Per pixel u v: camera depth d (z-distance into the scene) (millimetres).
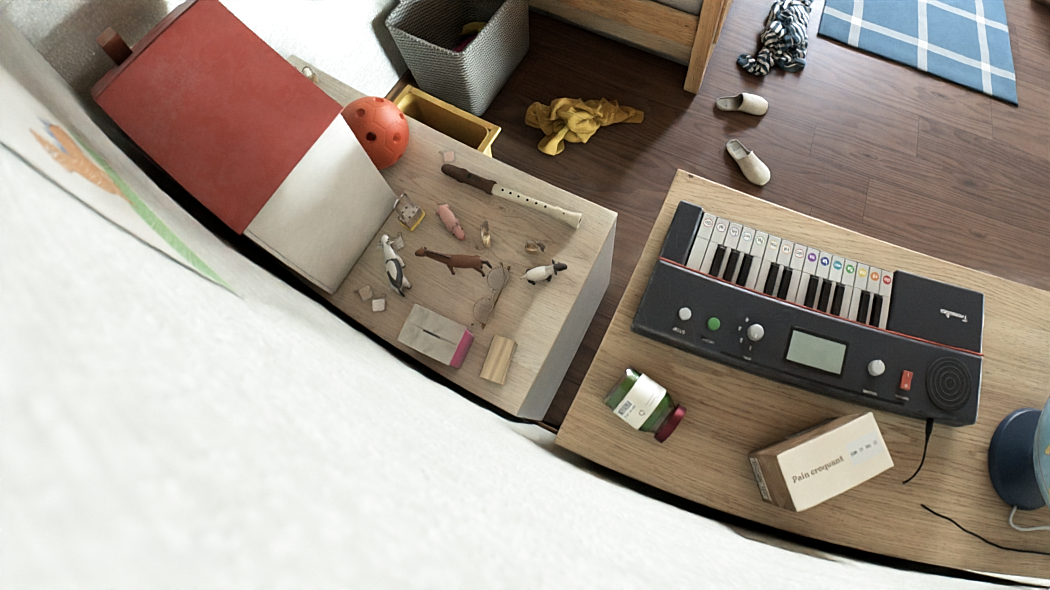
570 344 1101
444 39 1937
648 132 1791
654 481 519
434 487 158
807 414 572
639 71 1971
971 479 483
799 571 268
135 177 451
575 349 1245
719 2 1557
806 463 438
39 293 78
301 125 718
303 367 234
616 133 1785
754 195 1634
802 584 220
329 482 106
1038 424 420
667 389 602
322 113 742
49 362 59
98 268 128
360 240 925
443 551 100
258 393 141
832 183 1661
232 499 66
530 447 503
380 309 871
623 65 1989
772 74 1978
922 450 522
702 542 289
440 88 1752
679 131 1797
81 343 76
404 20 1683
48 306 77
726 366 622
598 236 1005
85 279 110
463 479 196
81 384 62
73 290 96
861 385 551
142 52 633
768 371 573
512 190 1044
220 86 676
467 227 1004
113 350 86
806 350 586
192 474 64
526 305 903
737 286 653
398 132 1024
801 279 663
